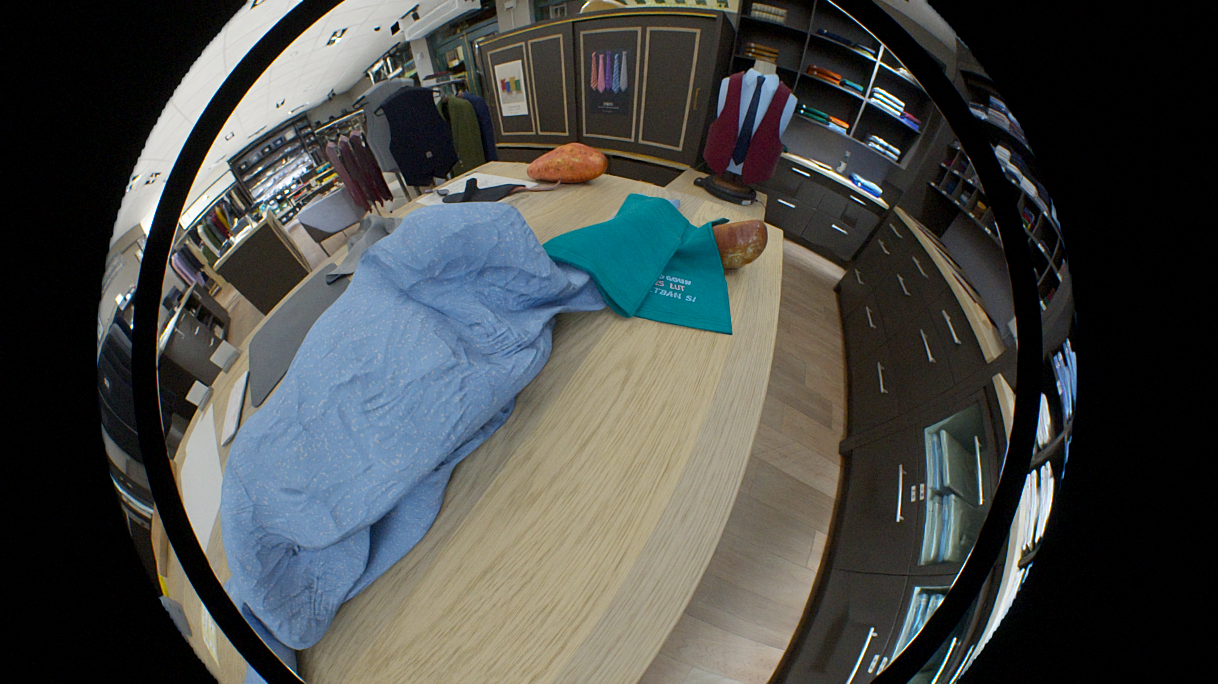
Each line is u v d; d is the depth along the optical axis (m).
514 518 0.170
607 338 0.262
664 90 1.397
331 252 2.342
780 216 1.946
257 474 0.081
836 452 0.968
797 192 1.682
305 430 0.096
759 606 0.653
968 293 0.406
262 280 1.273
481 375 0.139
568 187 0.495
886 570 0.379
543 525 0.168
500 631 0.122
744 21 0.907
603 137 1.981
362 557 0.120
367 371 0.116
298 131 2.993
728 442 0.198
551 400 0.225
